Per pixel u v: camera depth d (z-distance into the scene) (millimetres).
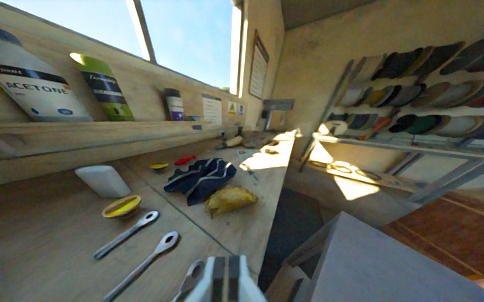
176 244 163
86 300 111
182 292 116
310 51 1493
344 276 186
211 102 761
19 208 206
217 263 76
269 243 722
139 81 412
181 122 479
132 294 116
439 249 629
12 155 274
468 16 921
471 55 875
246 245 166
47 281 122
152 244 161
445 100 1001
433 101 1016
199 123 569
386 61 1110
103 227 181
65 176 308
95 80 280
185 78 573
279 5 1147
